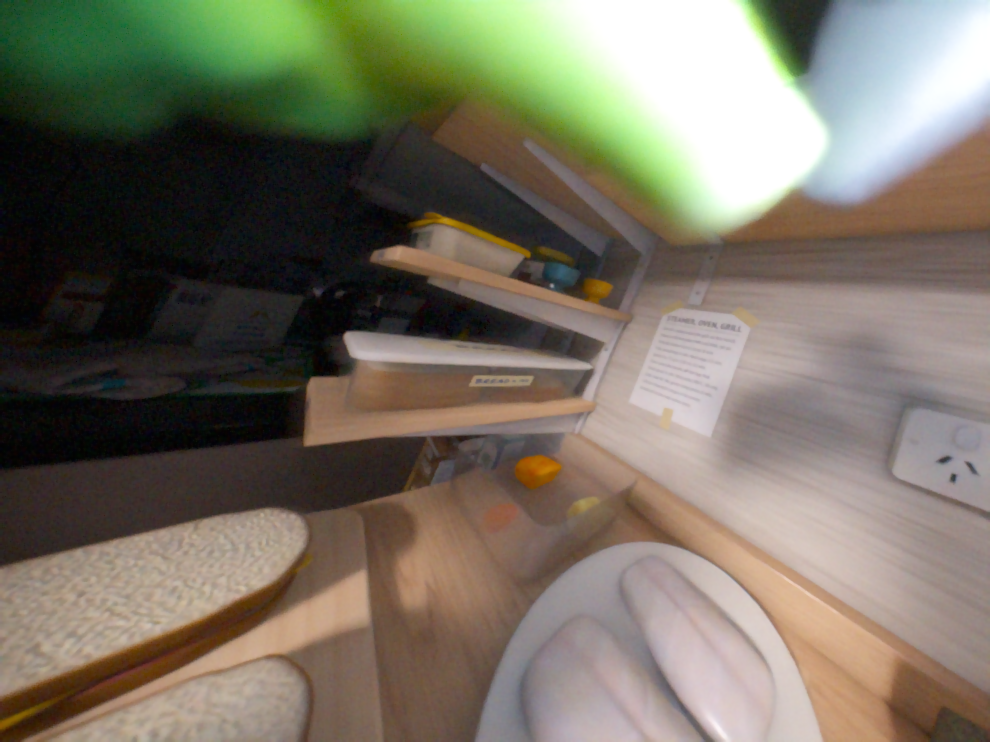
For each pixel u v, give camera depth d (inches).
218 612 5.18
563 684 5.60
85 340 16.47
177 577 5.55
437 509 10.41
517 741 5.00
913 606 7.90
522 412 13.23
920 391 9.10
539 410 13.96
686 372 14.18
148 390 12.23
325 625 6.03
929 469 7.58
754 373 12.32
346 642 5.83
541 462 13.71
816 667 7.75
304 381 17.42
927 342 9.35
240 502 12.61
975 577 7.44
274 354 20.89
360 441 15.32
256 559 6.19
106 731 3.71
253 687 4.36
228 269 41.64
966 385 8.55
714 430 12.60
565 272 13.91
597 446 15.94
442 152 18.26
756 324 12.79
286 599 6.34
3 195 40.44
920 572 8.00
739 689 6.25
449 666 6.10
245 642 5.50
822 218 10.70
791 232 12.34
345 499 15.47
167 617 4.95
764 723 5.85
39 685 3.98
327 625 6.04
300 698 4.35
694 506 12.13
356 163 51.44
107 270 47.23
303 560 6.74
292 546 6.63
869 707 7.06
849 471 9.53
